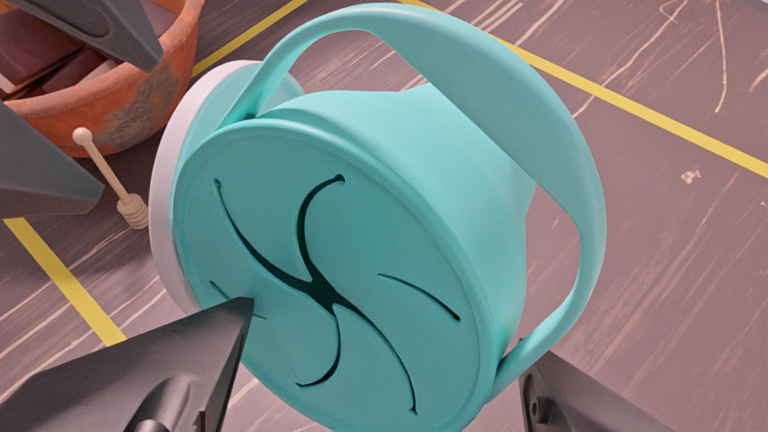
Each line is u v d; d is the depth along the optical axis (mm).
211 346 125
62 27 132
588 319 421
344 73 601
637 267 441
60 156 106
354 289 132
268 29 657
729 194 472
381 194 114
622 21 610
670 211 468
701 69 558
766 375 387
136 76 452
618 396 136
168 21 520
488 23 628
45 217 523
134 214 491
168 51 467
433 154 121
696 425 372
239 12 681
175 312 455
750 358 394
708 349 400
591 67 573
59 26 132
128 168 550
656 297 426
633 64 571
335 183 119
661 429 125
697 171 489
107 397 102
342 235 126
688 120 522
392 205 114
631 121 528
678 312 418
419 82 583
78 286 477
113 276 480
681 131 515
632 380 393
